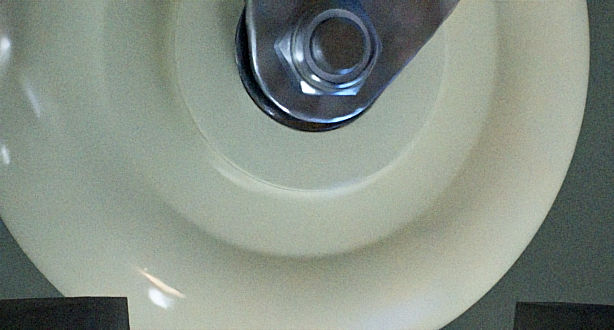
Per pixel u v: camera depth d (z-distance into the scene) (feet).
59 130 0.898
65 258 0.917
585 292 1.503
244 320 0.939
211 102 0.921
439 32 0.965
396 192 0.977
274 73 0.915
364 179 0.954
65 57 0.898
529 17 0.989
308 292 0.951
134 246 0.915
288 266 0.952
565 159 1.013
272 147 0.934
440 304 0.984
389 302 0.967
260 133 0.932
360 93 0.932
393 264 0.969
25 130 0.897
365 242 0.972
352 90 0.917
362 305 0.961
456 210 0.982
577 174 1.485
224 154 0.925
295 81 0.911
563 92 0.999
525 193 0.994
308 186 0.943
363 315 0.963
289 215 0.955
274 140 0.935
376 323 0.967
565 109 1.002
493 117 0.992
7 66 0.894
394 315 0.971
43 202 0.905
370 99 0.935
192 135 0.932
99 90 0.912
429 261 0.974
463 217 0.982
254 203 0.948
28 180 0.903
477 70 0.990
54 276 0.932
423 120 0.964
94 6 0.907
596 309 0.513
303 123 0.942
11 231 0.934
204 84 0.920
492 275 1.001
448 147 0.986
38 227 0.913
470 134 0.990
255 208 0.948
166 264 0.921
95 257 0.913
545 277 1.481
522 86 0.991
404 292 0.970
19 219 0.917
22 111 0.895
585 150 1.487
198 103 0.919
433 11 0.941
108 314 0.591
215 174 0.940
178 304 0.927
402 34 0.939
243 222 0.946
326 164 0.946
